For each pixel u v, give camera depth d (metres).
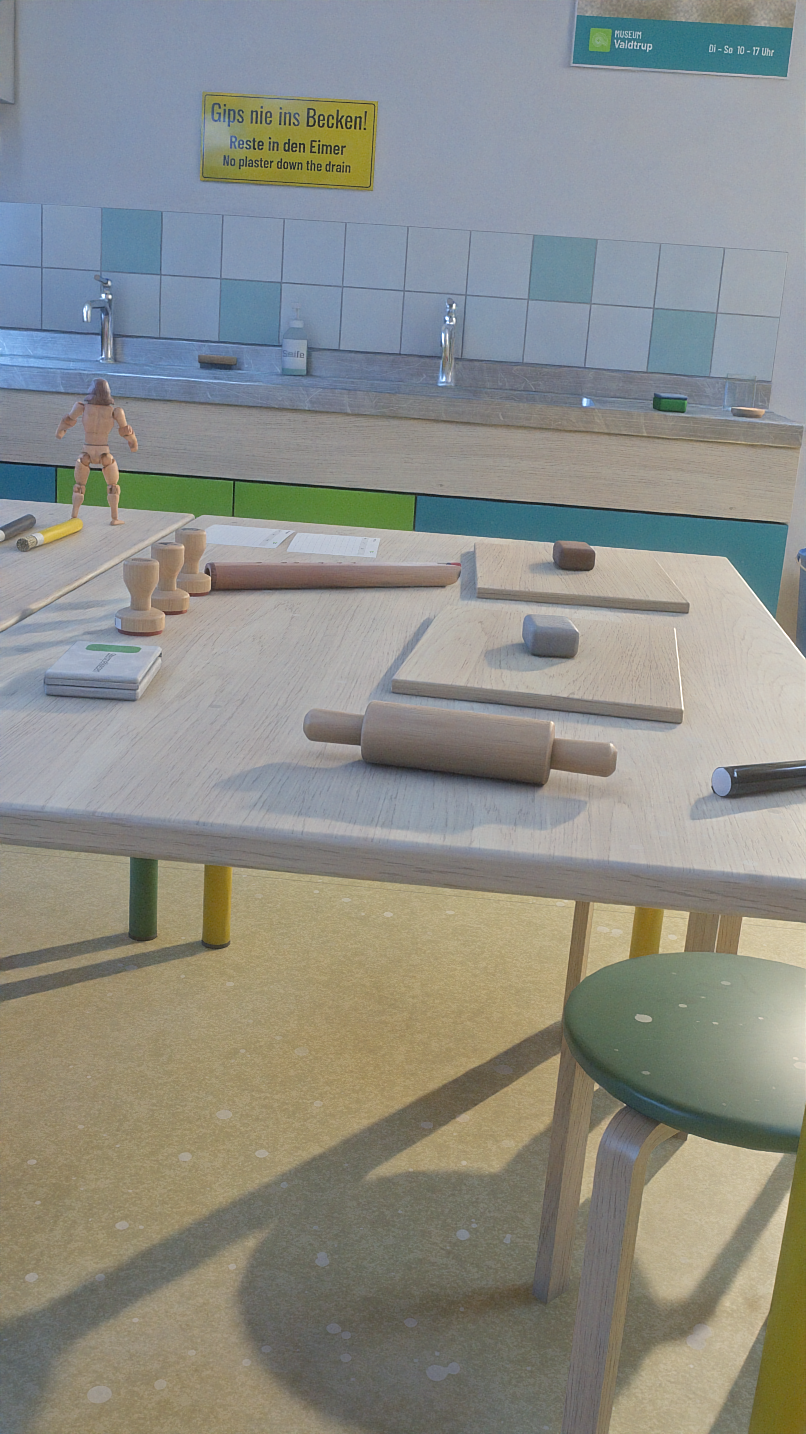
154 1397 1.179
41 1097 1.608
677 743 1.005
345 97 3.333
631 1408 1.203
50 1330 1.247
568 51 3.261
